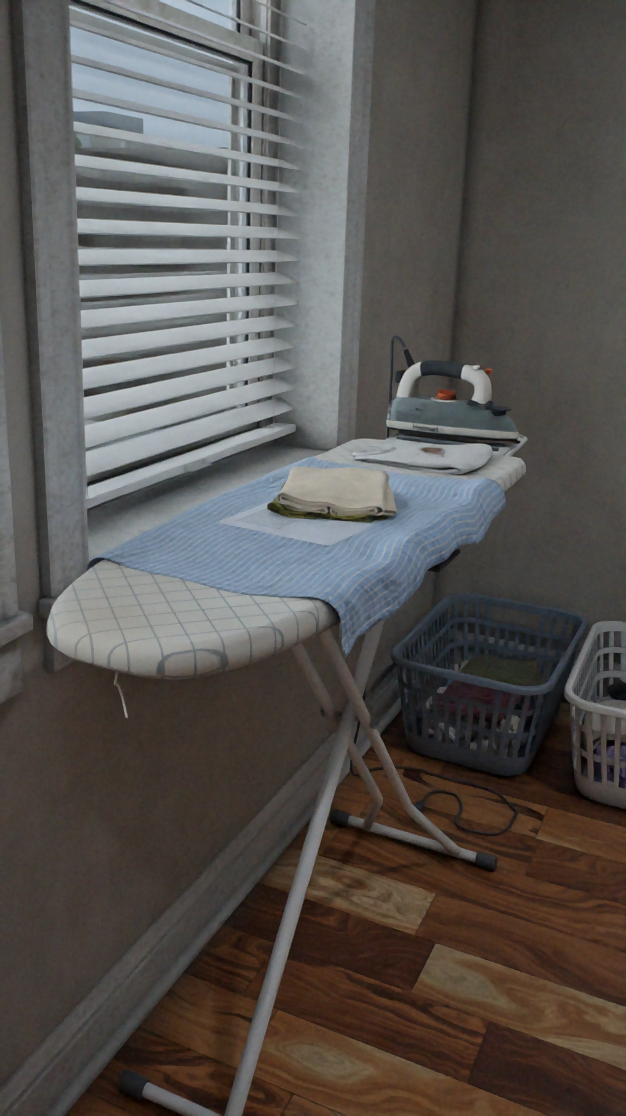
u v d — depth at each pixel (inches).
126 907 65.37
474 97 106.08
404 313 97.42
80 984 61.59
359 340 85.88
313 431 86.25
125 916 65.42
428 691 99.65
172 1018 67.77
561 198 104.97
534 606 115.86
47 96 46.13
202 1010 68.57
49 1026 59.12
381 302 91.23
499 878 84.06
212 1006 68.96
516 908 80.37
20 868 54.17
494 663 113.69
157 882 68.76
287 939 62.16
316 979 71.84
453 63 99.28
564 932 77.80
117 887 63.92
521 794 96.96
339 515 56.52
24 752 52.95
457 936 76.87
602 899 81.90
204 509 57.19
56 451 50.54
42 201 46.70
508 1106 61.96
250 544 51.52
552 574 116.09
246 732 78.50
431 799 95.48
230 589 44.89
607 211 103.38
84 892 60.43
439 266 105.19
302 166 80.47
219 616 41.80
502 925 78.31
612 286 105.07
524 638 119.67
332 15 76.31
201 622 41.09
